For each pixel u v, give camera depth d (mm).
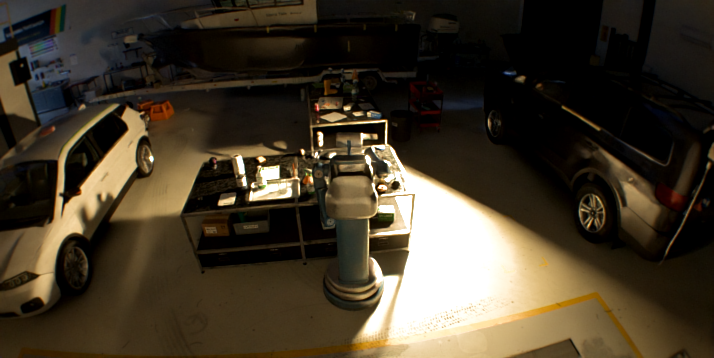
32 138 3734
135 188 5372
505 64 12346
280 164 4162
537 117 4854
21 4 8244
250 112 8055
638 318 2991
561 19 9309
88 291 3463
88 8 9153
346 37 7816
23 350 2642
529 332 3055
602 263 3730
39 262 2718
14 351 2603
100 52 10110
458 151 6180
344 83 6817
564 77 5491
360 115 5417
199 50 7620
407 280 3713
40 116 9868
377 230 3915
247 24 7454
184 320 3244
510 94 5513
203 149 6486
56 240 3017
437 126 6778
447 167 5703
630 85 3273
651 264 3620
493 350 2933
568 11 8893
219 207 3453
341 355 2975
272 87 9714
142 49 10432
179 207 4892
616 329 2931
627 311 3093
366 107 5714
